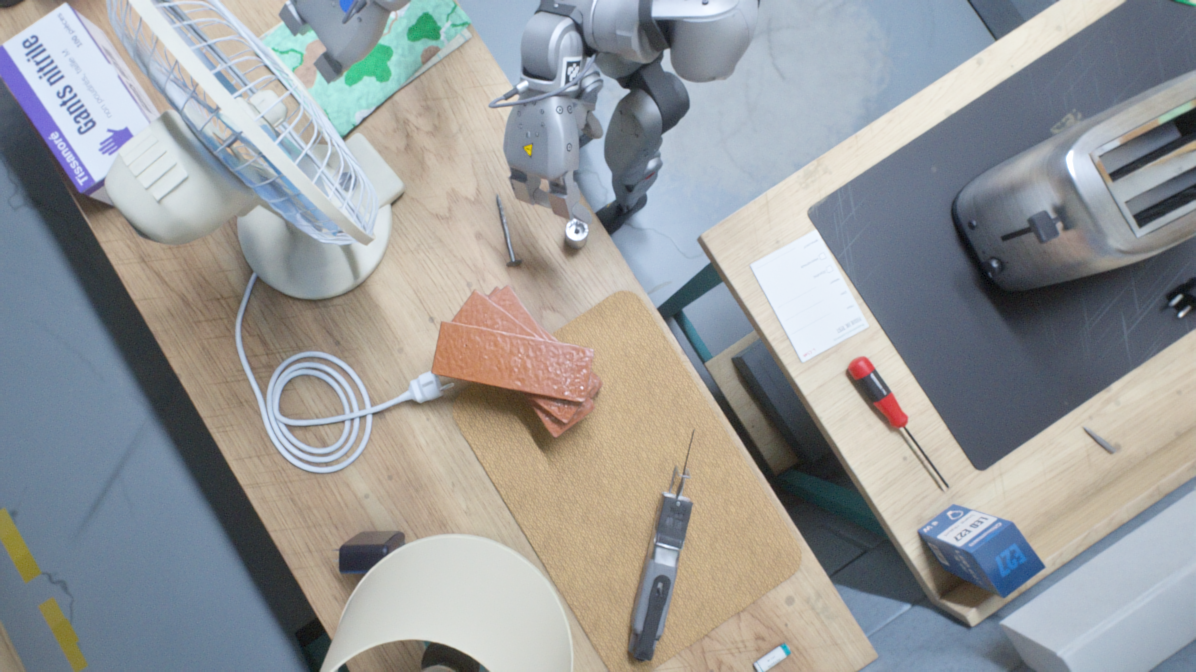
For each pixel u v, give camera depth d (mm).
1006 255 819
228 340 879
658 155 1428
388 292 883
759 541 856
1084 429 870
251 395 874
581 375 776
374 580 609
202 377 875
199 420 1766
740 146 1819
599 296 883
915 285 881
